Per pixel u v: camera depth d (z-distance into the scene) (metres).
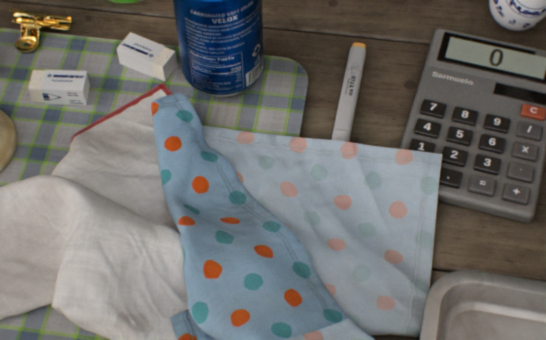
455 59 0.755
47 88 0.736
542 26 0.798
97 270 0.615
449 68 0.754
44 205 0.664
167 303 0.635
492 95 0.739
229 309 0.612
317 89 0.761
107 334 0.615
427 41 0.791
